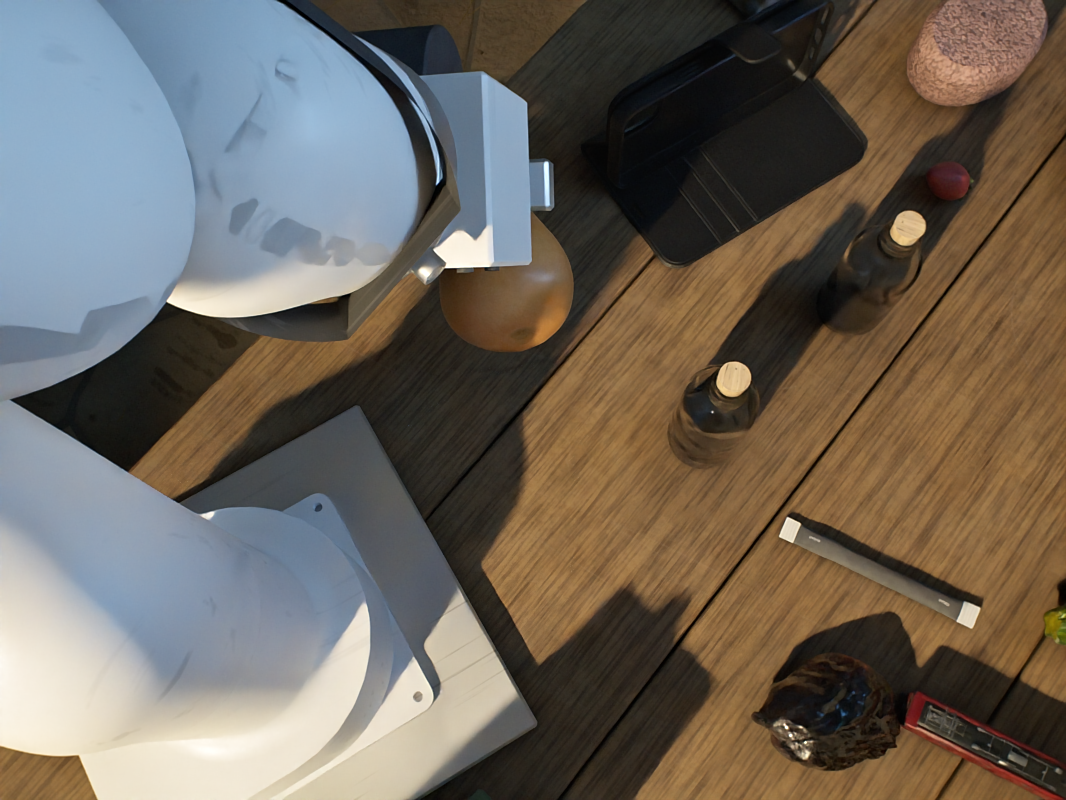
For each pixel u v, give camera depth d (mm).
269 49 204
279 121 202
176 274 171
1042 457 539
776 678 505
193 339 1493
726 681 505
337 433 532
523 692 504
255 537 439
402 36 323
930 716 475
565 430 546
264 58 202
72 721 238
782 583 520
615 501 533
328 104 209
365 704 443
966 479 536
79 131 138
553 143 601
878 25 625
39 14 137
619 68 616
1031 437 543
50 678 229
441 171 280
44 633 226
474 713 488
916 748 494
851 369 555
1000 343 559
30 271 135
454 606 504
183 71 199
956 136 600
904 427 545
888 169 594
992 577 520
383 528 516
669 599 517
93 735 249
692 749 495
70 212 138
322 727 415
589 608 516
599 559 524
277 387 554
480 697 490
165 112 161
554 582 520
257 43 203
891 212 585
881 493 534
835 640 511
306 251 223
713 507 532
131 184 148
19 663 225
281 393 553
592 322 566
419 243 269
